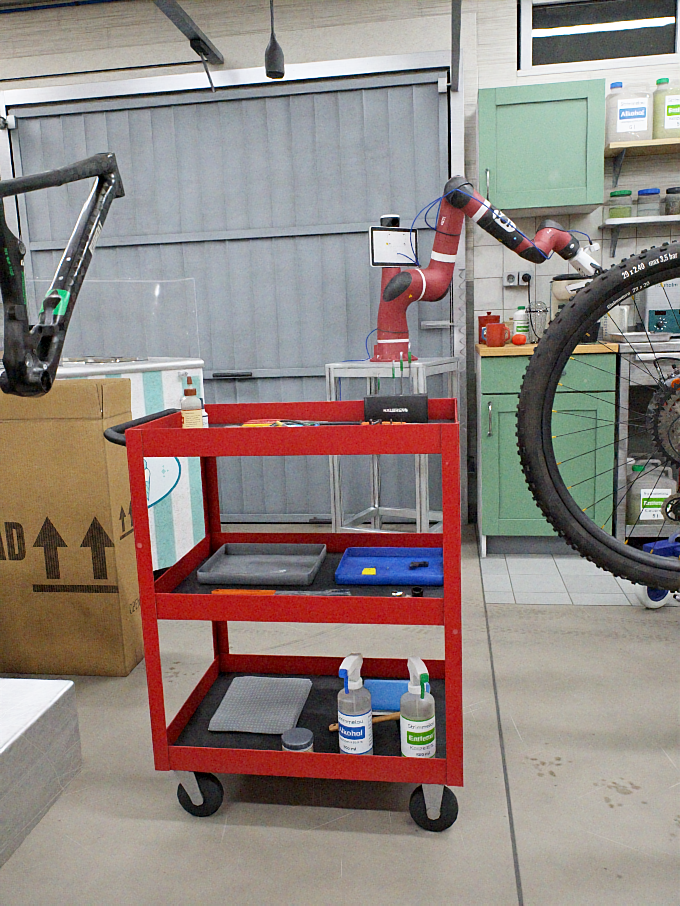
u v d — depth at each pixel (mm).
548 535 3154
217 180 3657
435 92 3444
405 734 1499
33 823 244
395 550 1792
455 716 1424
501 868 1405
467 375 3669
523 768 1713
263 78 3522
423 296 3140
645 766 1703
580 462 3090
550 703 1995
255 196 3643
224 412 1838
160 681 1503
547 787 1641
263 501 3906
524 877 1380
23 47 3705
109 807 1631
